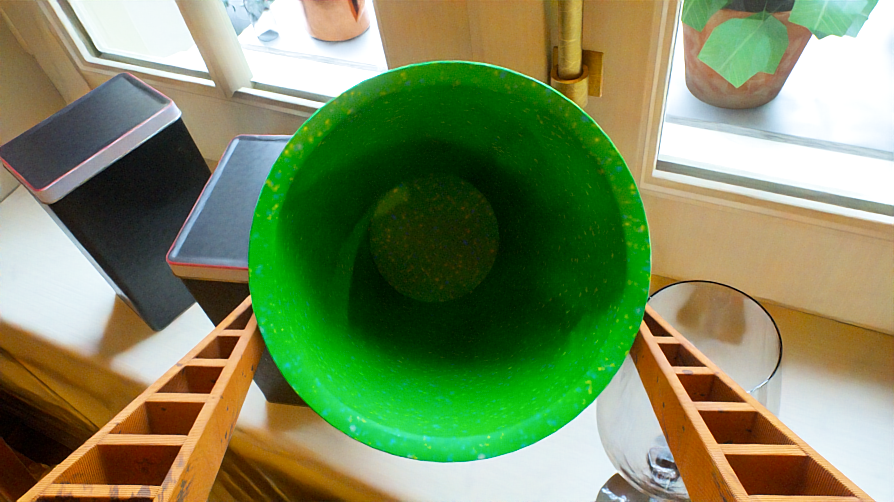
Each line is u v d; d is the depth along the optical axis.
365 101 0.137
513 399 0.156
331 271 0.185
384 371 0.170
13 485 0.816
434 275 0.238
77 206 0.494
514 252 0.220
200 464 0.109
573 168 0.153
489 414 0.153
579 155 0.145
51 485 0.098
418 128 0.171
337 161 0.159
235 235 0.413
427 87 0.139
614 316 0.145
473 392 0.166
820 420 0.471
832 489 0.103
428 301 0.238
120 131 0.501
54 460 1.599
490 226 0.237
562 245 0.179
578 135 0.140
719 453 0.107
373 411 0.148
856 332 0.509
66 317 0.636
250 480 0.921
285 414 0.536
